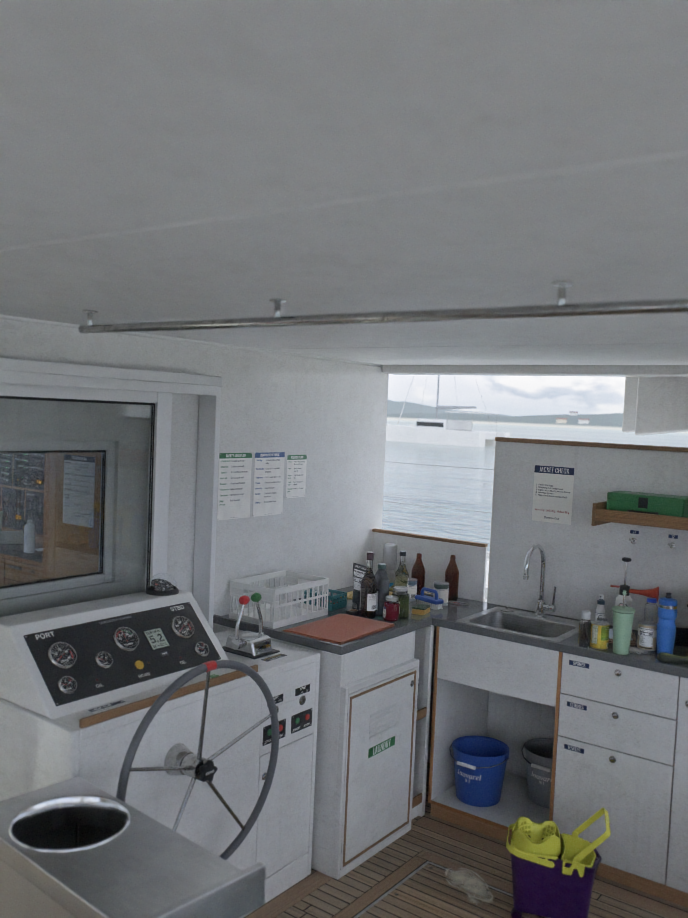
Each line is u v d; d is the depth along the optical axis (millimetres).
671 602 3453
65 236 1451
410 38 636
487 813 3834
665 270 1524
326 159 948
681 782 3272
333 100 768
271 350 3968
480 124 814
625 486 3902
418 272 1657
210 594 3611
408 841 3721
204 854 1998
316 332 2972
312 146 904
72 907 1821
